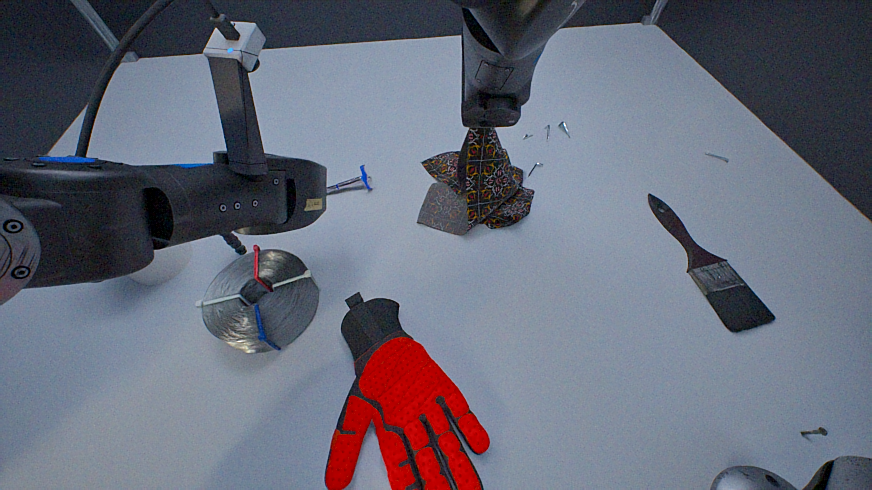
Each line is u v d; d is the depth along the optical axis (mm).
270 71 812
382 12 840
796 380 402
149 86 779
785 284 474
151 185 226
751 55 690
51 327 448
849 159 554
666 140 654
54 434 376
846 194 563
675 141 652
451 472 340
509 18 170
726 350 422
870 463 256
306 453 364
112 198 204
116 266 213
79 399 397
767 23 654
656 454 360
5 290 164
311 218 404
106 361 422
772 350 422
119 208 208
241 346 400
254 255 455
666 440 368
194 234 268
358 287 478
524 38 178
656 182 590
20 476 354
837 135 566
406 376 380
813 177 593
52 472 356
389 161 627
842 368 409
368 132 676
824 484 291
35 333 443
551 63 822
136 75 808
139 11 775
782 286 472
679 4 851
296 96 751
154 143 662
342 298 468
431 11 853
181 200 248
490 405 389
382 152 641
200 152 646
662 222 534
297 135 673
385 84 775
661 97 736
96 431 377
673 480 347
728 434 370
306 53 861
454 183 568
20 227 164
